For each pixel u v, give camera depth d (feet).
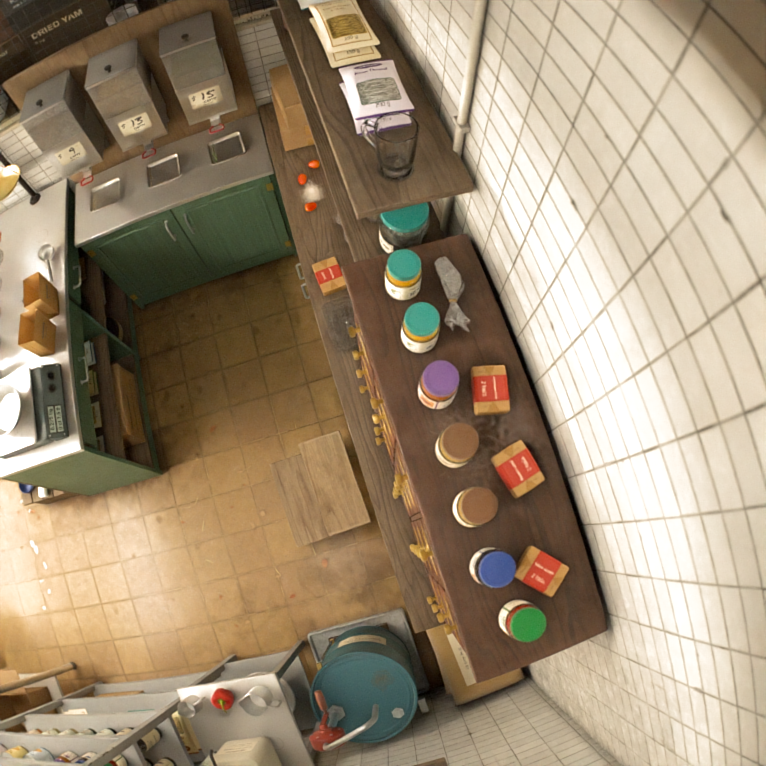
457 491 3.284
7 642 7.339
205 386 8.627
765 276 1.198
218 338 8.838
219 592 7.782
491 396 3.334
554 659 4.856
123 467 7.064
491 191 3.135
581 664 3.951
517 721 5.114
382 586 7.834
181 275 8.344
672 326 1.776
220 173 6.664
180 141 6.848
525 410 3.411
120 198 6.611
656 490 2.209
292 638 7.611
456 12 2.486
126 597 7.711
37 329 5.473
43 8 4.326
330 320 6.029
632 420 2.297
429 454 3.343
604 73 1.563
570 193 2.203
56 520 8.010
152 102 5.285
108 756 3.425
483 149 2.999
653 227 1.689
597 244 2.138
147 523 8.043
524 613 2.763
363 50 3.466
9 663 7.222
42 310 5.740
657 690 2.487
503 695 6.141
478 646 3.033
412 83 3.499
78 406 5.831
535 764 3.901
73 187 6.920
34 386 5.526
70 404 5.719
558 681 4.883
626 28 1.309
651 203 1.645
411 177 3.263
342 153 3.317
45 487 6.747
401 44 3.678
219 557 7.927
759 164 1.053
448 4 2.529
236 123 6.906
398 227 3.644
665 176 1.503
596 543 3.108
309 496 7.469
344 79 3.216
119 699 5.959
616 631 3.033
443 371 3.118
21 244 6.332
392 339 3.532
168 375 8.677
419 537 4.718
